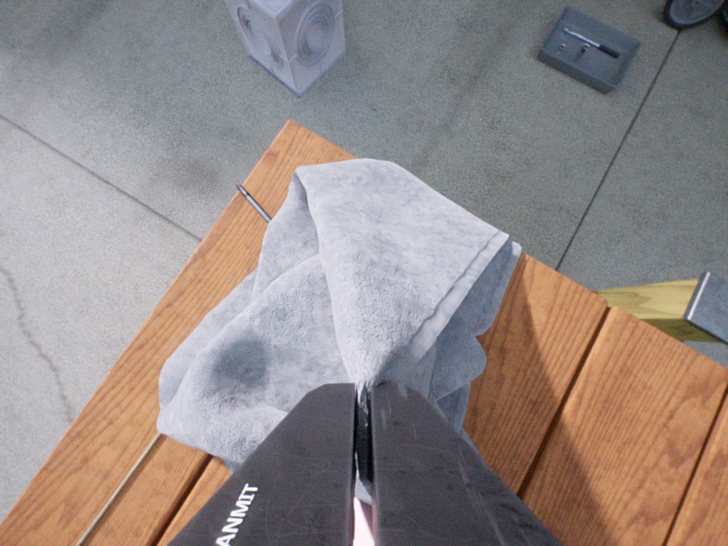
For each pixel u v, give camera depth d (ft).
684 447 0.614
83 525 0.587
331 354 0.512
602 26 3.963
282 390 0.561
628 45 3.986
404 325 0.381
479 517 0.168
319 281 0.531
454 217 0.647
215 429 0.466
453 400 0.610
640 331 0.649
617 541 0.587
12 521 0.588
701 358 0.641
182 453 0.608
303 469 0.201
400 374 0.332
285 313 0.526
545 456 0.612
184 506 0.594
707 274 1.695
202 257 0.669
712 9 3.787
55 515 0.590
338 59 4.021
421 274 0.496
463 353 0.508
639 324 0.651
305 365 0.541
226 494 0.184
